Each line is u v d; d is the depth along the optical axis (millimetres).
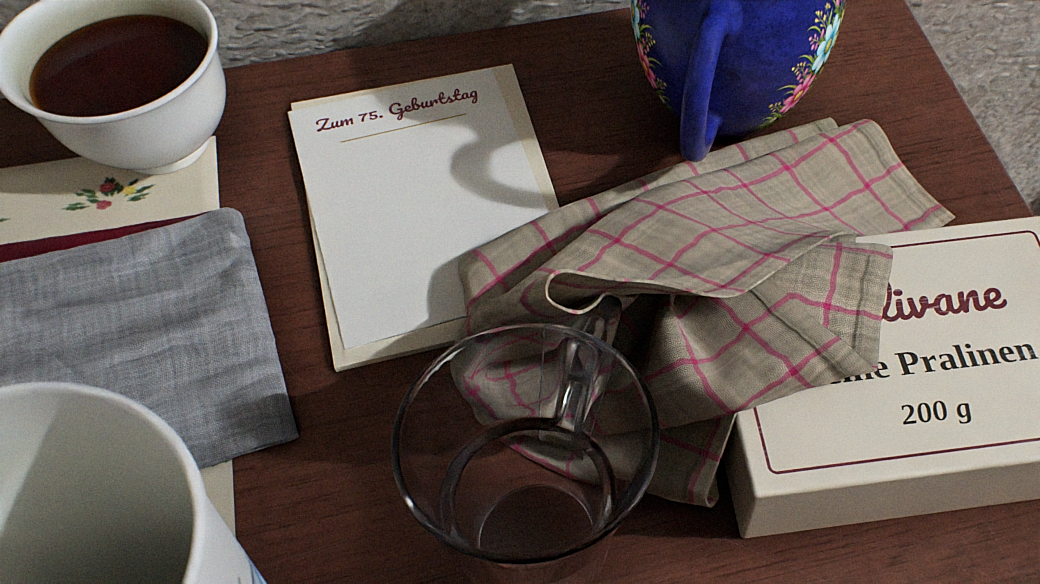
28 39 438
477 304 411
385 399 409
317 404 407
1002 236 407
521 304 307
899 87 515
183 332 413
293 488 387
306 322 428
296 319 429
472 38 526
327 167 469
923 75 520
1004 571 377
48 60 445
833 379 354
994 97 731
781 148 480
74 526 280
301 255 447
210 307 420
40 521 271
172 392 398
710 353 366
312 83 505
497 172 471
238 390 400
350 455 395
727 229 402
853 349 349
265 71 508
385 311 427
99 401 233
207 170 472
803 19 415
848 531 384
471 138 482
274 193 466
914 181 476
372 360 416
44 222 452
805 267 384
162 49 452
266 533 377
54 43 450
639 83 512
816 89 513
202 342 411
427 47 521
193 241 437
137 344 409
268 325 419
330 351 421
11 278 425
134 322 415
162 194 463
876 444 354
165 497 277
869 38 535
